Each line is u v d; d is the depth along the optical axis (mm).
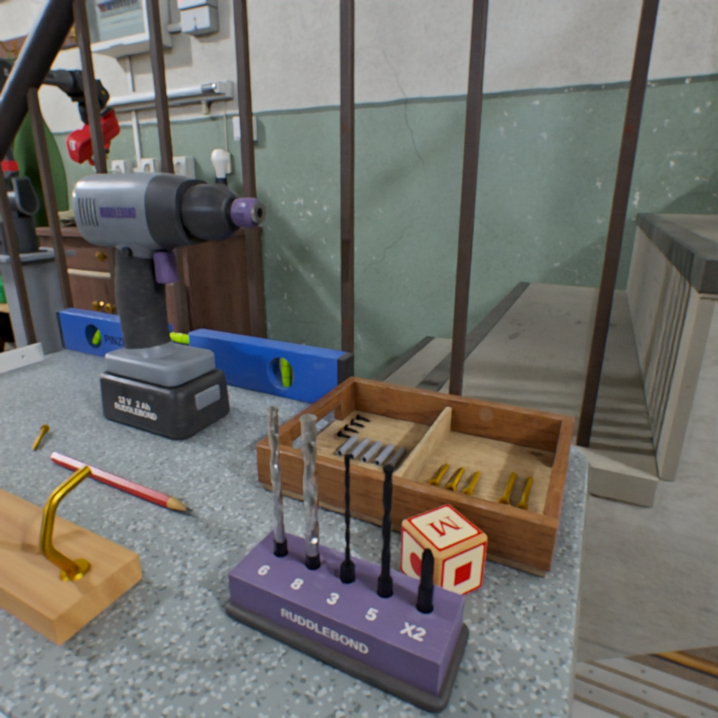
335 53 1396
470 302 1415
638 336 768
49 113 2005
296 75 1468
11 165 1184
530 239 1294
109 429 442
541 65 1175
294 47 1446
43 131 713
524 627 240
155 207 370
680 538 424
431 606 220
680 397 394
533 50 1174
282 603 229
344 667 215
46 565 257
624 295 1162
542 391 602
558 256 1274
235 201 359
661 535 430
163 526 314
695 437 397
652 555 439
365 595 229
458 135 1305
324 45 1404
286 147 1549
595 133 1163
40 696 206
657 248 677
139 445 414
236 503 338
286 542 254
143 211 375
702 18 1019
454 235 1383
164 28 1598
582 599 482
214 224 362
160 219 372
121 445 414
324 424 453
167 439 425
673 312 476
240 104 540
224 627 240
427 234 1418
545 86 1183
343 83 480
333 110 1445
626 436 490
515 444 404
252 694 208
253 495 347
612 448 468
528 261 1312
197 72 1624
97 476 360
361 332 1606
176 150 1752
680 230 616
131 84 1751
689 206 1117
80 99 1400
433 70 1289
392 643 204
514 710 201
